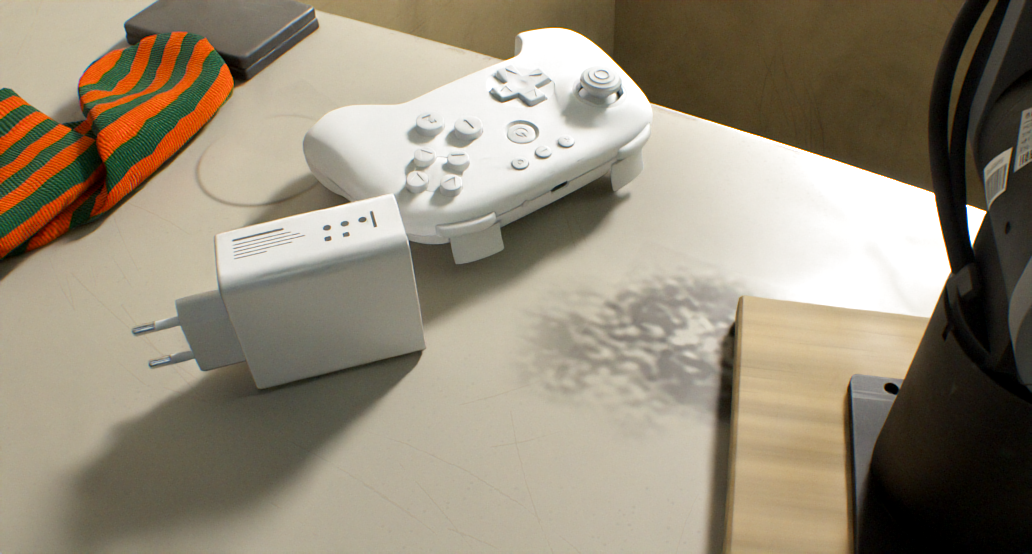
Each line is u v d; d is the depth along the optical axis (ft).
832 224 1.329
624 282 1.253
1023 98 0.691
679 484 1.034
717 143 1.463
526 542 0.987
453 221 1.197
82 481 1.040
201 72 1.524
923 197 1.369
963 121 0.786
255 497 1.028
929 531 0.883
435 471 1.051
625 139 1.304
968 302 0.769
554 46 1.422
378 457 1.065
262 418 1.105
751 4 5.066
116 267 1.292
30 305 1.243
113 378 1.149
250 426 1.096
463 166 1.228
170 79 1.544
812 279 1.252
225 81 1.524
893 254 1.284
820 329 1.128
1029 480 0.770
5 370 1.159
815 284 1.245
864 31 4.821
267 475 1.048
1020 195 0.649
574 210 1.356
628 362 1.157
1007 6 0.723
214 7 1.717
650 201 1.368
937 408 0.804
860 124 5.222
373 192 1.220
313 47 1.691
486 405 1.115
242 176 1.429
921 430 0.838
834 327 1.130
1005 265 0.663
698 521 1.000
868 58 4.916
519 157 1.247
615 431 1.086
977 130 0.758
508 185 1.220
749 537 0.934
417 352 1.174
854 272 1.260
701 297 1.230
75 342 1.193
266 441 1.081
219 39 1.630
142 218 1.366
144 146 1.381
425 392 1.130
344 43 1.697
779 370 1.085
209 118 1.495
